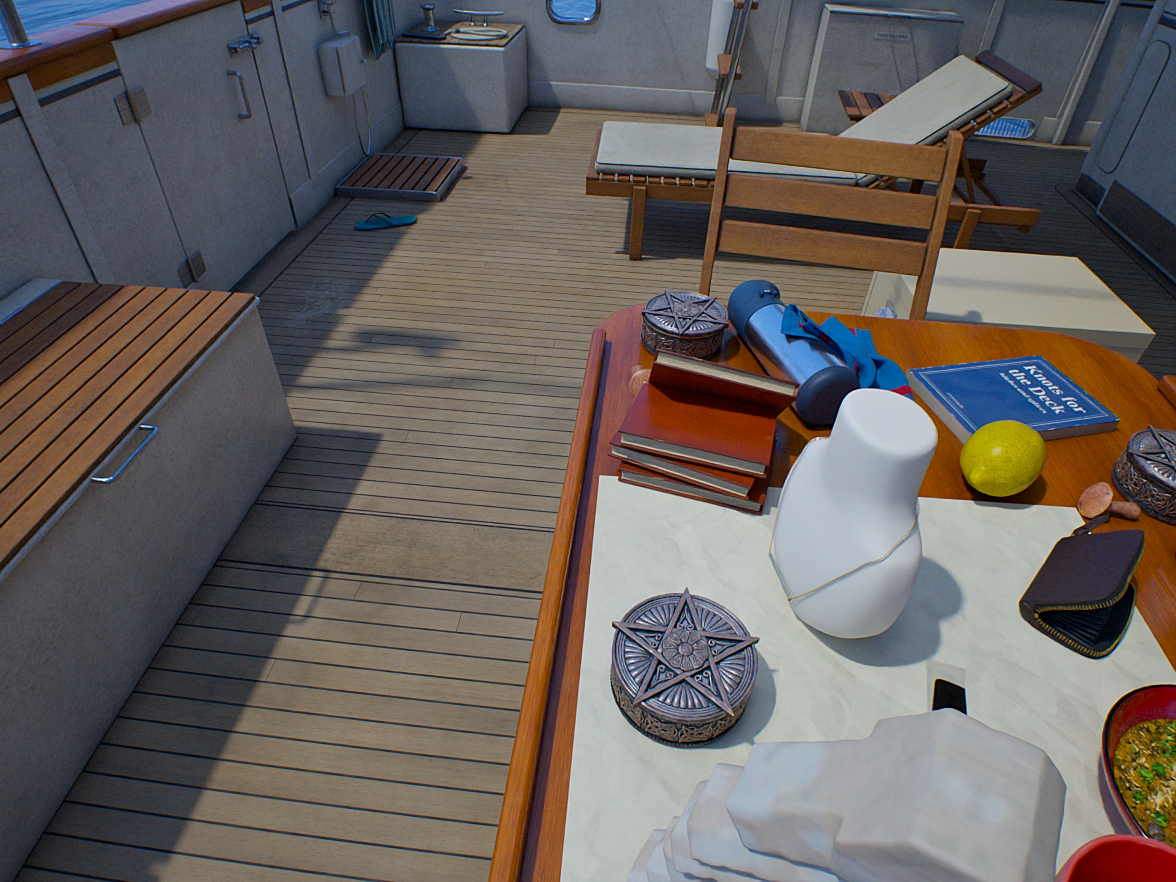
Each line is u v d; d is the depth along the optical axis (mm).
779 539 592
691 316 885
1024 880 184
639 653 510
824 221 3129
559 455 1859
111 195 1845
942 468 750
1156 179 2914
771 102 4234
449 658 1385
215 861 1087
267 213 2627
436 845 1121
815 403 765
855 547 495
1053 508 706
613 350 904
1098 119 4112
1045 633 586
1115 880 390
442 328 2324
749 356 905
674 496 702
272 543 1591
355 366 2141
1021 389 841
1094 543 612
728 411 727
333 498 1710
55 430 1201
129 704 1282
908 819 199
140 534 1287
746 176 1375
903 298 1700
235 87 2347
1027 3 3773
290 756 1222
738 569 633
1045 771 207
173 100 2048
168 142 2046
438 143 3772
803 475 563
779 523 594
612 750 501
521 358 2204
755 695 538
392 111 3747
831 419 788
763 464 656
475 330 2321
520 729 490
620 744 505
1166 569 649
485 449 1867
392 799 1174
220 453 1524
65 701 1132
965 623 595
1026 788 202
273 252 2712
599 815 466
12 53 1508
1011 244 3022
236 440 1583
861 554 492
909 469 465
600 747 502
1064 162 3950
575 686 540
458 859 1106
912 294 1650
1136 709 492
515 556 1588
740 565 636
